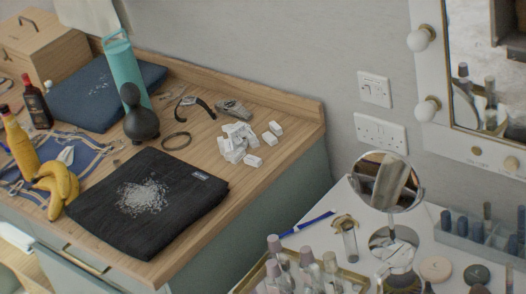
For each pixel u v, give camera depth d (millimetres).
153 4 2279
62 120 2277
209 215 1853
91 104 2252
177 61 2313
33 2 2732
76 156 2139
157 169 1972
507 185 1798
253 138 2011
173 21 2264
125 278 1923
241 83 2163
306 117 2068
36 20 2547
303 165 2050
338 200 2022
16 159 2044
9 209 2209
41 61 2402
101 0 2127
